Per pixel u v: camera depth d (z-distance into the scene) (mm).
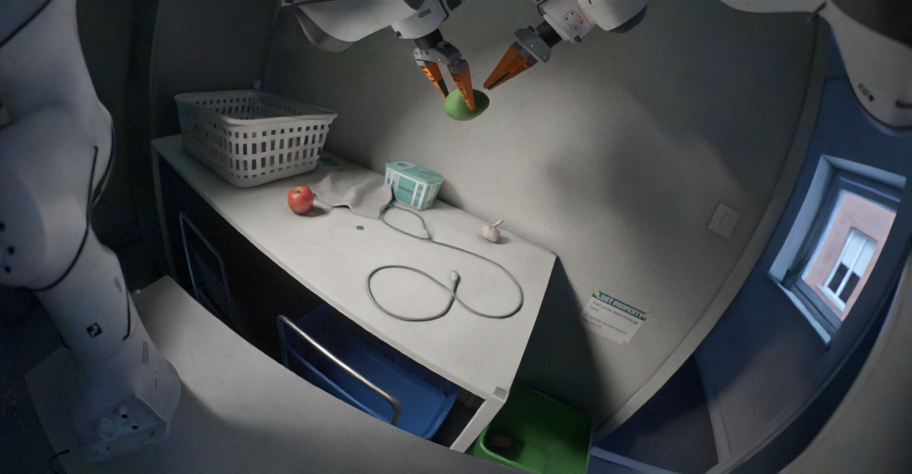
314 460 294
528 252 869
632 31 630
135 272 1204
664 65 622
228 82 1108
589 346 959
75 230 116
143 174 1018
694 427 1286
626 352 903
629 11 318
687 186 690
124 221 1285
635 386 918
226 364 362
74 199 112
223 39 969
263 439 291
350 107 1089
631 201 777
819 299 936
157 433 213
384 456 330
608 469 1046
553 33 456
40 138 72
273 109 1043
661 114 670
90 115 138
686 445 1162
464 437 474
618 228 815
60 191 93
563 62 744
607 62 691
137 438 189
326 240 649
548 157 848
